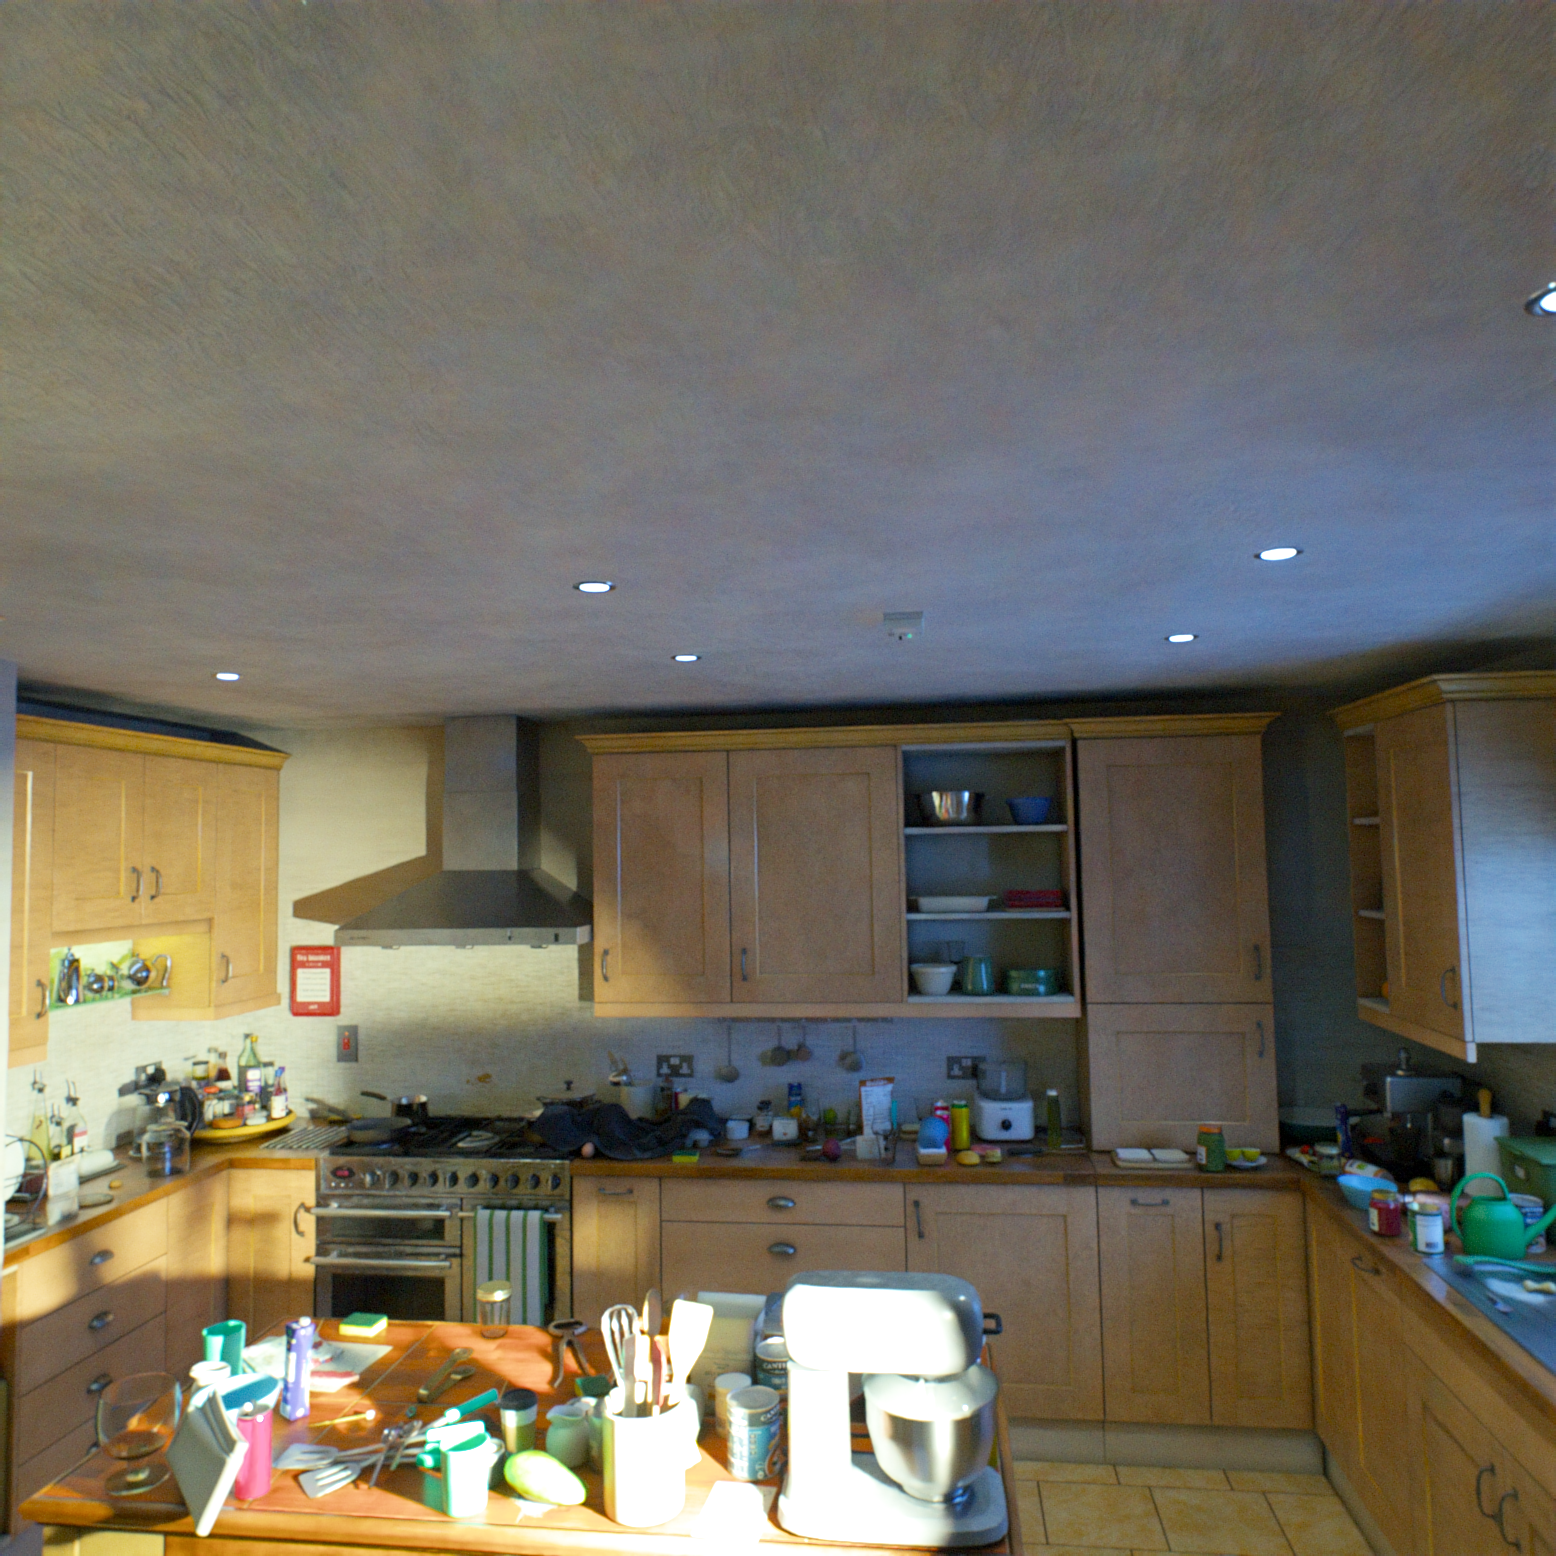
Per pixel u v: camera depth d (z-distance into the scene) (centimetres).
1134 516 189.4
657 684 366.1
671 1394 185.3
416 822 465.8
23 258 102.7
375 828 467.9
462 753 437.7
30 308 111.9
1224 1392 356.4
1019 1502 343.2
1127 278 110.0
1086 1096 401.0
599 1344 244.8
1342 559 220.5
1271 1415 354.2
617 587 232.9
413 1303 418.7
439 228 99.1
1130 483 172.1
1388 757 349.7
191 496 170.2
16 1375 309.2
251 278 107.0
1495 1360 230.7
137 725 437.0
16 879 335.5
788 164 90.8
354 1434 208.1
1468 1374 246.8
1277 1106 415.8
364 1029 462.6
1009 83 81.6
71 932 358.3
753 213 97.7
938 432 149.7
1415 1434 275.8
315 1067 464.2
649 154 89.2
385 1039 461.2
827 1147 381.1
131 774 383.9
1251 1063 384.3
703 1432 206.6
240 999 440.5
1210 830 391.6
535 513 181.8
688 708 427.6
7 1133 323.4
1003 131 87.1
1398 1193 316.3
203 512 178.1
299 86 80.6
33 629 263.6
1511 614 277.2
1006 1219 368.9
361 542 196.5
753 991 409.9
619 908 418.7
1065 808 407.1
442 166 90.2
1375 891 381.9
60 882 351.4
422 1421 212.5
